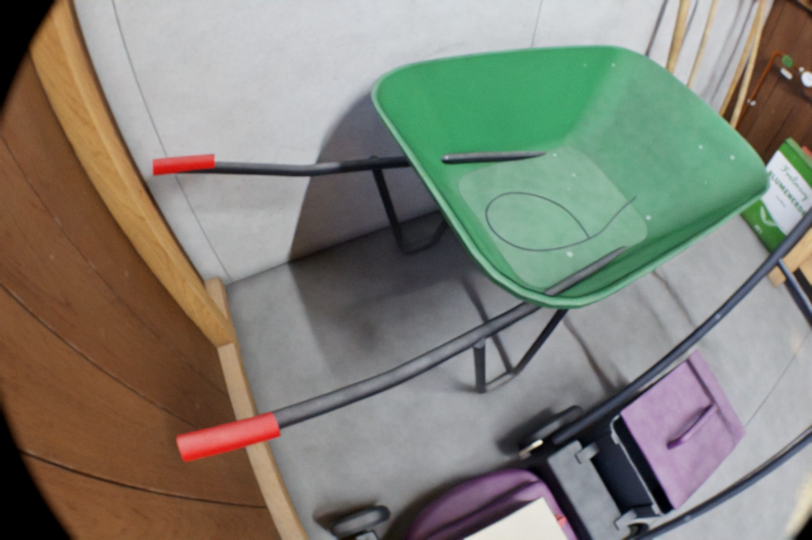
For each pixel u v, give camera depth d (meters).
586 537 0.640
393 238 1.243
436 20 0.767
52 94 0.307
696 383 0.726
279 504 0.744
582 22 0.922
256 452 0.806
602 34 0.985
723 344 1.101
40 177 0.288
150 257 0.615
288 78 0.725
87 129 0.380
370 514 0.695
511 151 0.983
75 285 0.340
